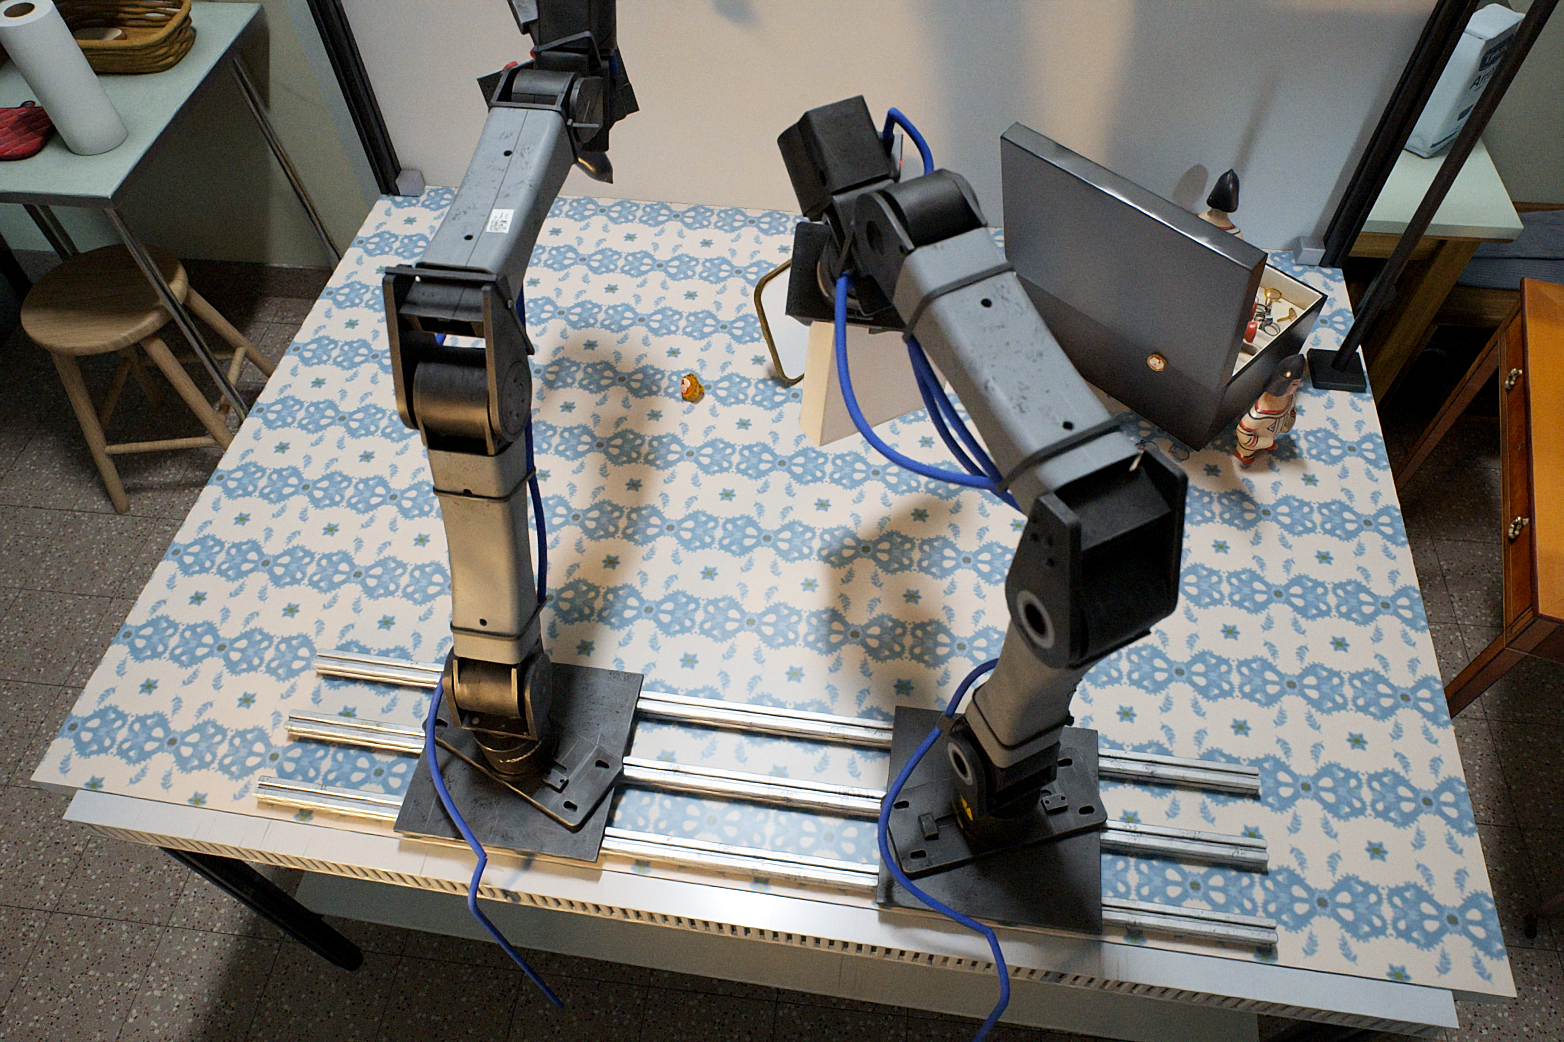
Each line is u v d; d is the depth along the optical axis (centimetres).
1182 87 125.4
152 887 172.8
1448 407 158.5
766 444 123.3
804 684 104.6
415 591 112.3
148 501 221.7
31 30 151.9
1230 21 118.4
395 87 142.0
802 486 119.4
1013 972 91.1
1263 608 108.4
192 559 115.4
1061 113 130.6
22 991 163.4
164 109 175.2
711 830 96.0
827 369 93.6
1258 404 114.4
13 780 184.6
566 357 132.7
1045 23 121.8
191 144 225.7
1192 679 103.8
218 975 164.2
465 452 80.0
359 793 96.7
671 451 123.0
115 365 246.5
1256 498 116.8
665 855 92.6
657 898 92.7
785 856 92.3
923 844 91.0
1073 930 87.4
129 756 101.6
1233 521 115.0
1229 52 121.2
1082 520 56.7
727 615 109.6
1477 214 145.8
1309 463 119.6
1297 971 87.6
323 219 238.6
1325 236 138.0
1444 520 210.5
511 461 78.2
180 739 102.5
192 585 113.4
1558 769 178.8
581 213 149.8
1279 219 137.8
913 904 89.0
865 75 130.5
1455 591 200.5
